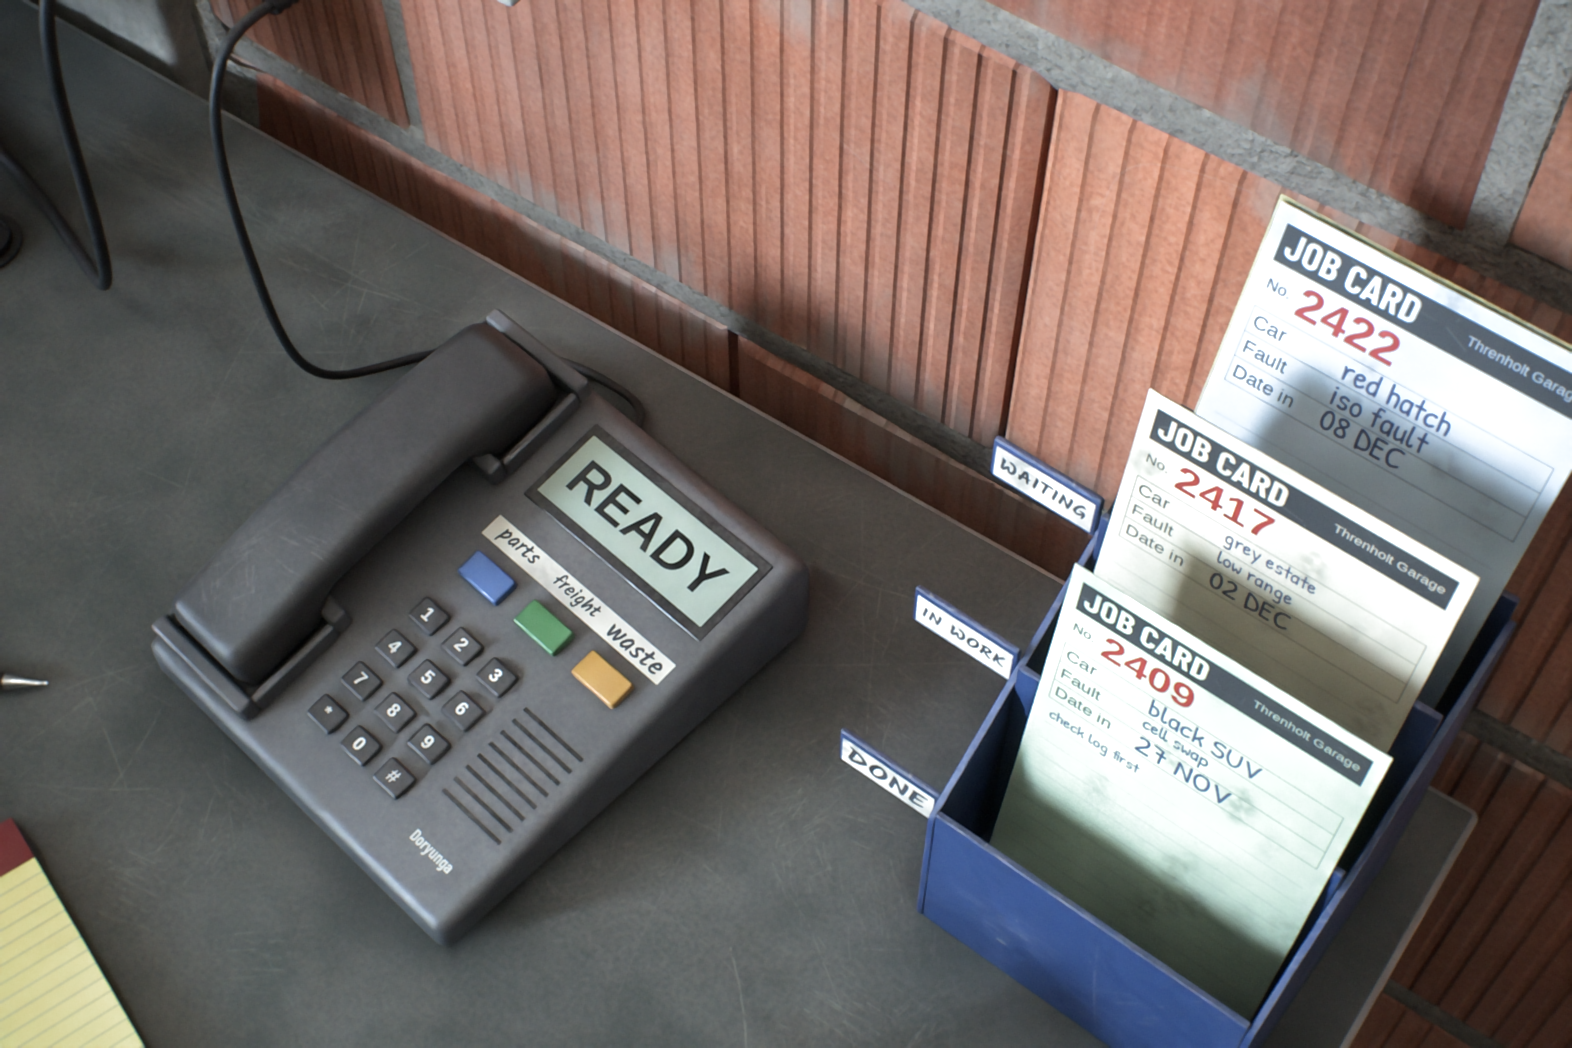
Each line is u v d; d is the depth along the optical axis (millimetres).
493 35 957
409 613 875
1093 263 822
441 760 847
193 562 939
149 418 984
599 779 841
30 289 1028
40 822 868
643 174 965
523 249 1079
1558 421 655
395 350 1006
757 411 987
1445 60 654
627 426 908
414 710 856
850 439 1019
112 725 893
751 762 883
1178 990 740
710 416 984
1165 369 842
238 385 995
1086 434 905
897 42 799
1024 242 844
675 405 988
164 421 983
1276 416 717
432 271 1034
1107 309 837
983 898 794
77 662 910
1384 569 664
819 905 847
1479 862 955
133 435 978
